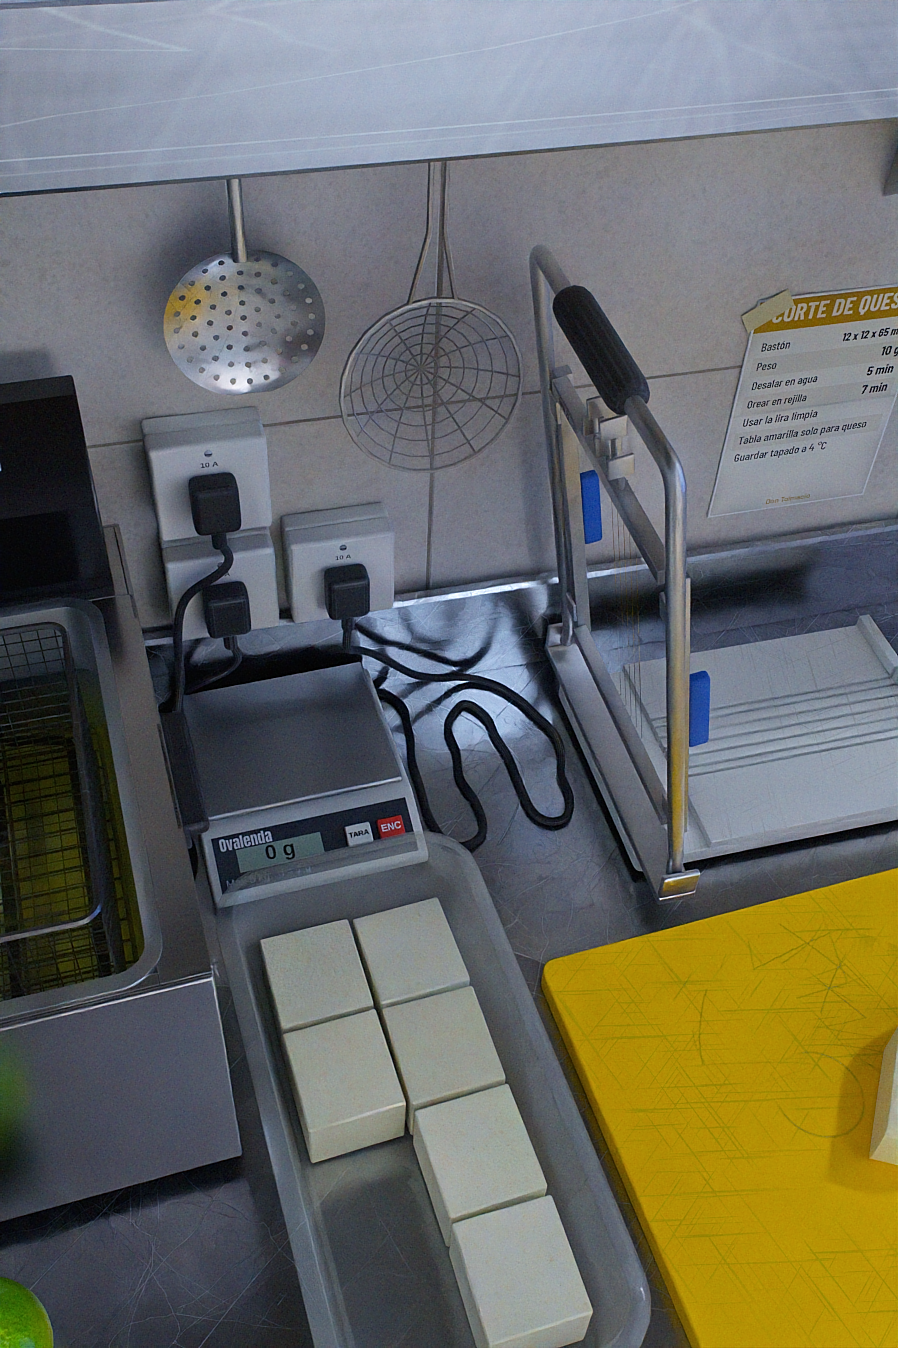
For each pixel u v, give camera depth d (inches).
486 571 45.31
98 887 28.10
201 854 41.68
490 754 44.97
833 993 38.26
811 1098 36.01
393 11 8.17
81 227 33.13
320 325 34.66
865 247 39.81
